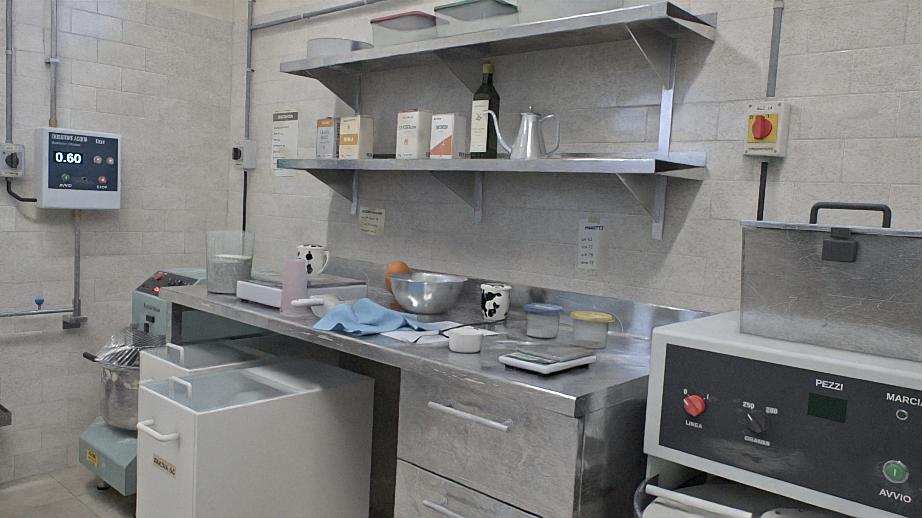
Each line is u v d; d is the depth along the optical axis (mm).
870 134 1594
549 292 2170
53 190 2764
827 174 1656
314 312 2029
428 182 2535
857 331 1270
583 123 2098
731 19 1797
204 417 1737
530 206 2235
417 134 2313
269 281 2236
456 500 1558
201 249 3383
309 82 2996
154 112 3154
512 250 2287
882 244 1216
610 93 2034
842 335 1288
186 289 2433
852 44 1614
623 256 2019
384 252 2703
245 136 3275
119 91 3034
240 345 2507
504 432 1462
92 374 3061
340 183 2751
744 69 1778
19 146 2717
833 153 1646
